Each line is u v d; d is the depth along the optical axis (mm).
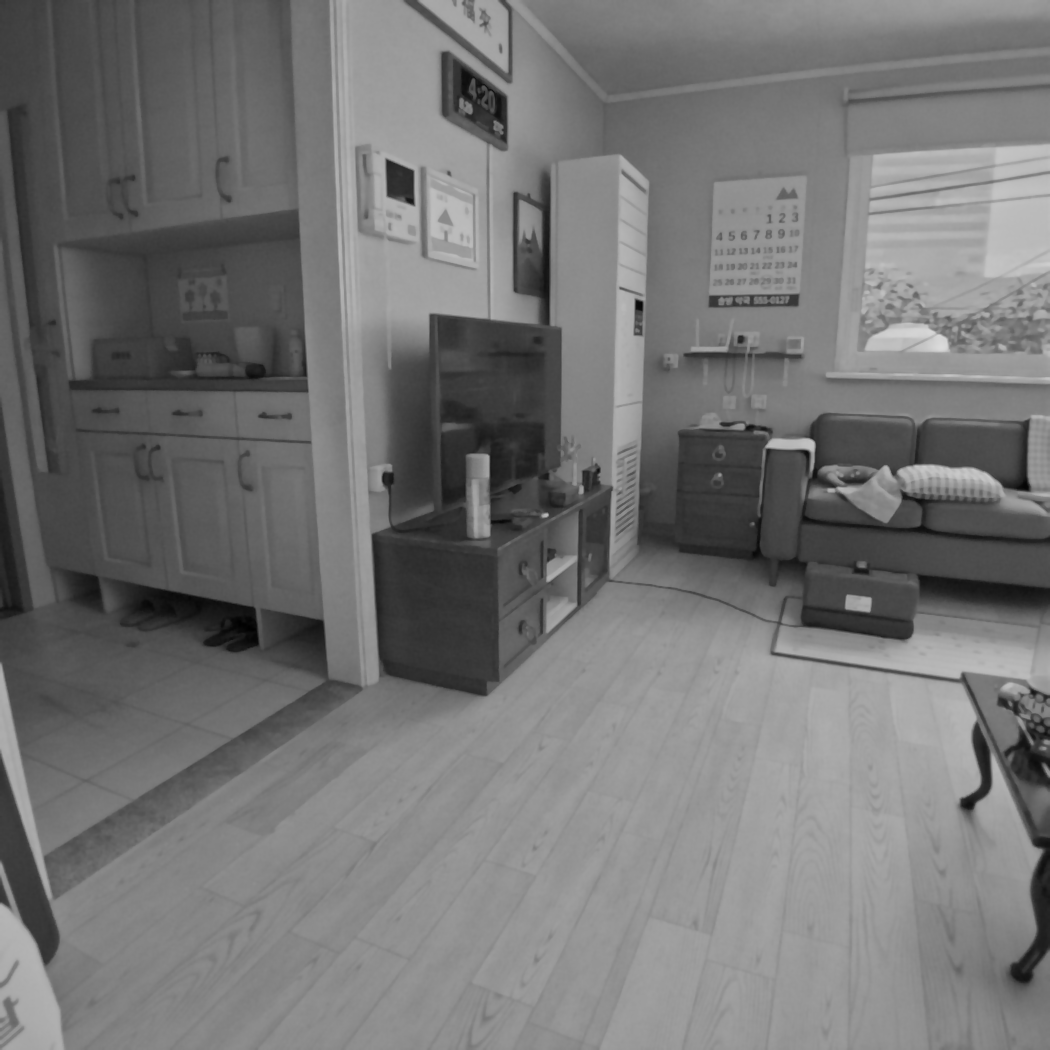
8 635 2447
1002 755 1168
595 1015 1023
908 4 2488
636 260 3062
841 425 3164
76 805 1503
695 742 1789
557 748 1765
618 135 3557
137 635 2467
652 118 3473
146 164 2110
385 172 1895
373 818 1487
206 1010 1019
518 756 1729
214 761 1683
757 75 3217
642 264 3156
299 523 2145
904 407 3291
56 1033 885
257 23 1843
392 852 1382
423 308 2202
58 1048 889
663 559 3434
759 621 2619
